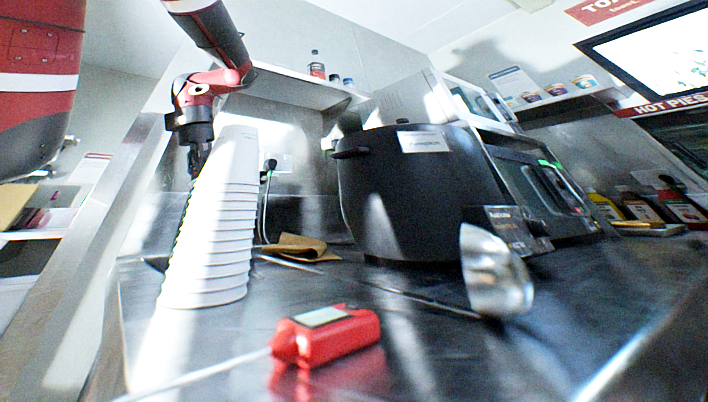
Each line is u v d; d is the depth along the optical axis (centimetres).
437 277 31.2
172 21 200.4
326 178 87.7
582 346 15.2
